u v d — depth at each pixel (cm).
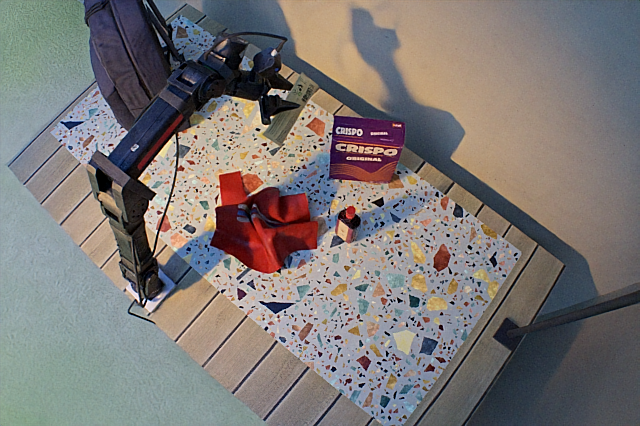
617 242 105.6
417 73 110.9
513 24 80.0
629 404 79.8
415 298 110.9
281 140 101.4
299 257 114.1
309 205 118.9
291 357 105.7
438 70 104.9
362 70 125.4
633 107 74.4
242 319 108.7
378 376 104.3
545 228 123.9
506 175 118.3
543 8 72.7
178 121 79.1
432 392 103.1
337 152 107.9
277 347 106.5
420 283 112.2
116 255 113.5
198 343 106.4
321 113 128.6
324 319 108.9
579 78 78.7
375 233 116.5
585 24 69.1
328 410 101.6
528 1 73.7
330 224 117.2
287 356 105.8
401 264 113.8
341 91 141.5
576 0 66.8
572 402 101.9
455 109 111.9
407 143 139.9
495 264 114.0
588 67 75.4
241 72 88.6
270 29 139.2
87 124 126.9
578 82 79.6
